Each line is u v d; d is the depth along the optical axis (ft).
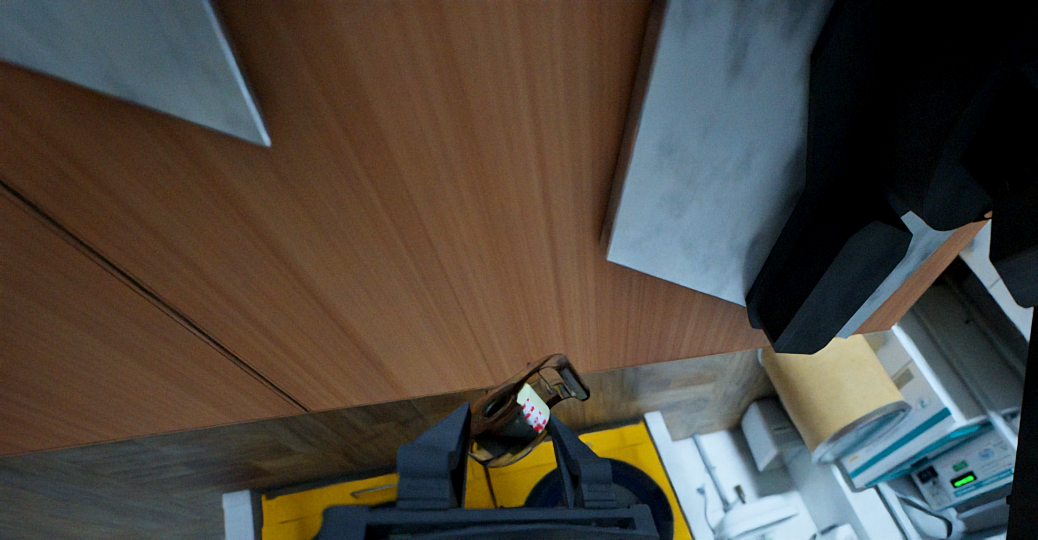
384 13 0.439
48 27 0.351
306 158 0.523
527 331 0.925
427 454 0.474
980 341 4.785
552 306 0.886
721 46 0.537
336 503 4.174
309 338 0.748
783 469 7.256
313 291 0.675
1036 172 0.504
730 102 0.602
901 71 0.575
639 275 0.896
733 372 5.424
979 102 0.525
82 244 0.523
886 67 0.596
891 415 4.136
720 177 0.705
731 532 5.191
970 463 5.229
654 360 1.210
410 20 0.450
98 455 3.028
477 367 0.971
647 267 0.826
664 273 0.857
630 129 0.605
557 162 0.632
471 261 0.727
